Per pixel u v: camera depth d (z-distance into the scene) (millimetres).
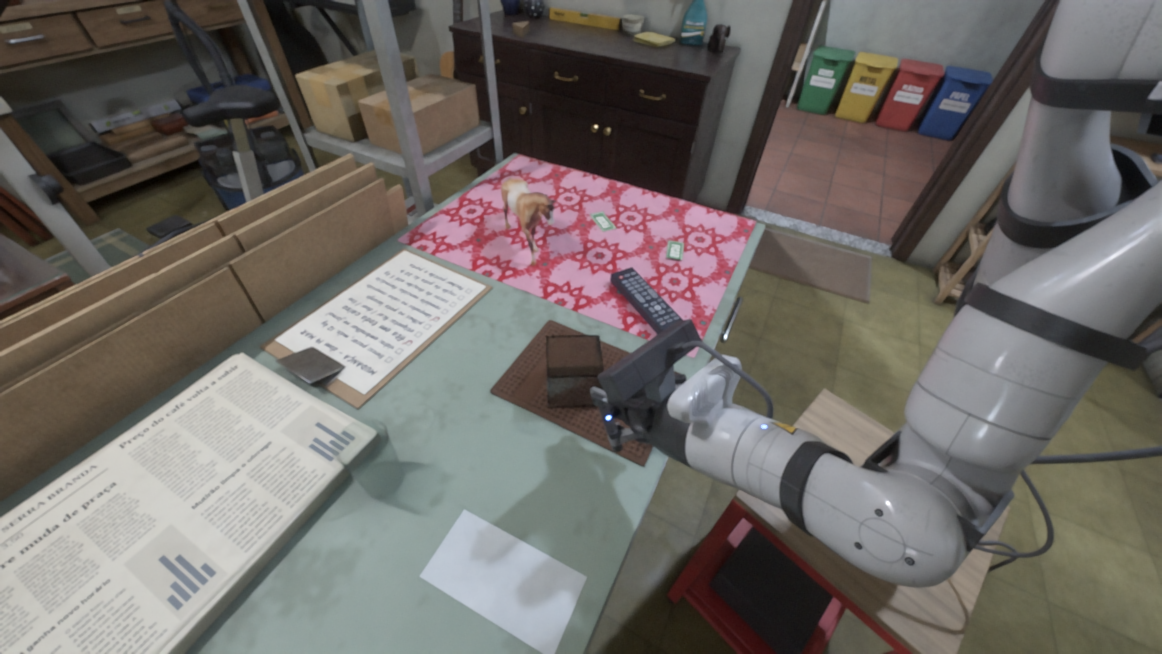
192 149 2507
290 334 740
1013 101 1705
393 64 837
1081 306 227
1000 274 353
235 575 474
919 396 287
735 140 2284
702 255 937
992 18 3089
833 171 2940
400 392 672
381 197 874
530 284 852
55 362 532
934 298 2068
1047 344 236
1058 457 298
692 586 1064
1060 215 298
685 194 2154
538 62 2022
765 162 2999
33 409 529
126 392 614
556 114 2148
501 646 457
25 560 477
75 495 527
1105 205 293
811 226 2463
